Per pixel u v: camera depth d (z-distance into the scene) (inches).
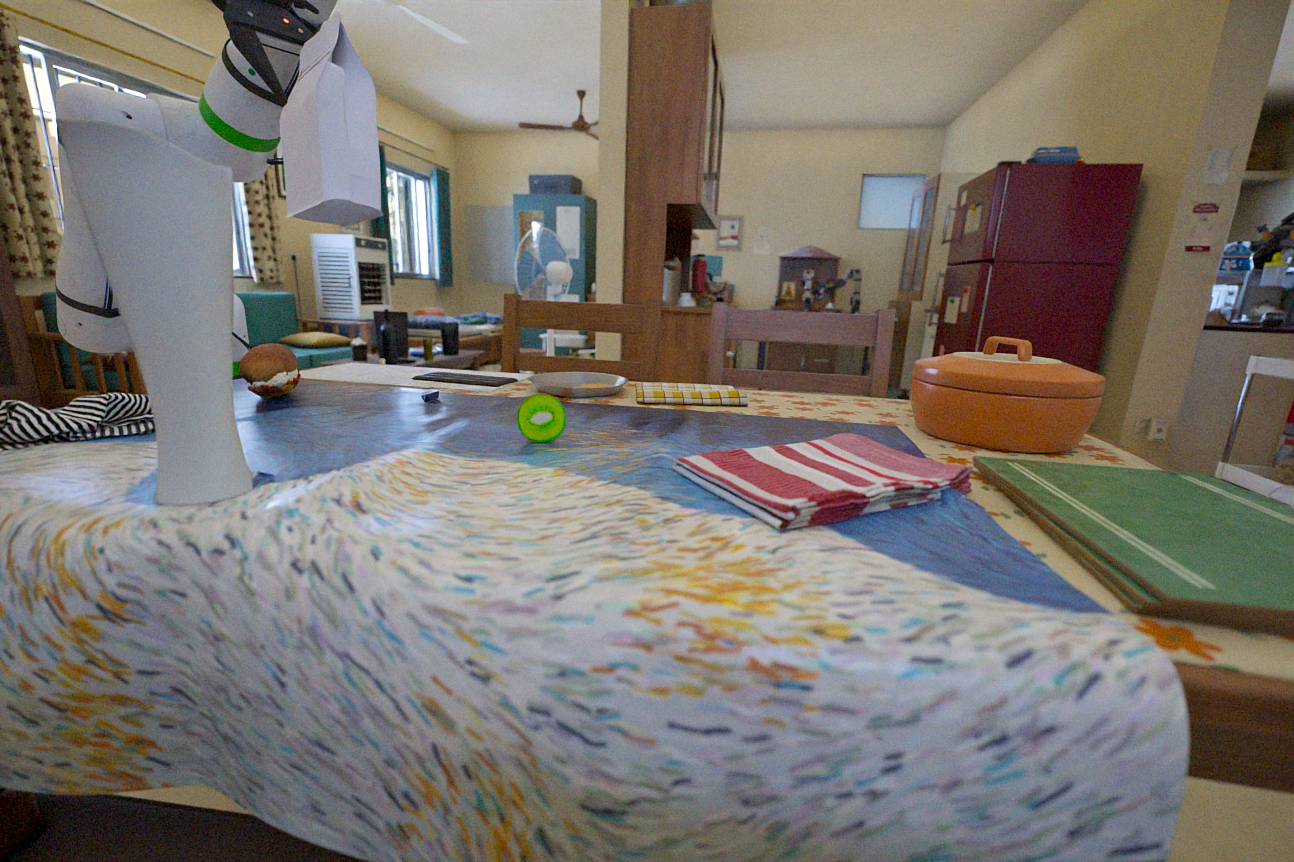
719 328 54.91
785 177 259.30
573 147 273.44
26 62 137.96
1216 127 99.13
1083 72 138.08
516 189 283.20
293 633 13.79
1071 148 113.37
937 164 246.95
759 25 157.12
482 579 13.37
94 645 15.15
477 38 172.36
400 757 13.76
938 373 28.03
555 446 24.92
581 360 59.11
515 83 209.57
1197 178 101.32
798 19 152.86
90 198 14.59
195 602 14.53
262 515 15.48
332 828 14.83
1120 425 113.69
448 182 270.88
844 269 263.78
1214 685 10.79
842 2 143.19
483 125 266.73
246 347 50.88
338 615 13.57
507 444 24.95
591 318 58.38
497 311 300.04
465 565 13.75
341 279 184.08
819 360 256.48
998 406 26.12
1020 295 118.48
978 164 201.98
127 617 15.01
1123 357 114.48
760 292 273.11
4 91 115.64
